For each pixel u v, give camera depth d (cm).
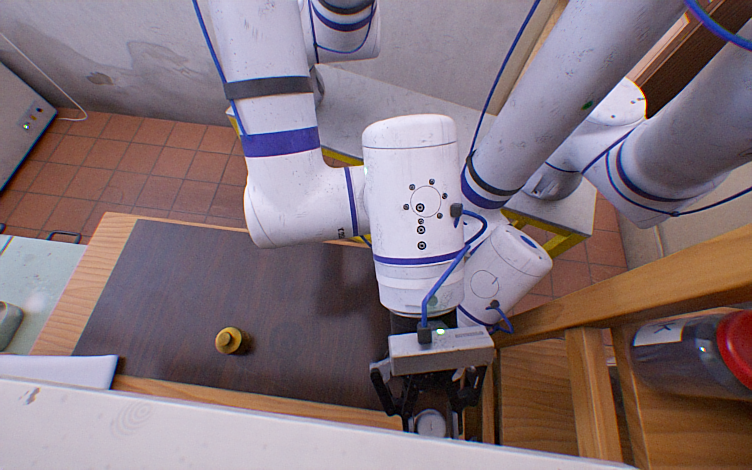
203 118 190.5
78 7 135.9
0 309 78.0
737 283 22.2
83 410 21.0
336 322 69.8
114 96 182.9
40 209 169.3
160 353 66.2
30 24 146.5
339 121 98.6
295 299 71.6
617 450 33.8
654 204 61.8
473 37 126.3
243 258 75.3
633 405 34.2
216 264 74.5
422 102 102.9
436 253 30.6
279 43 34.4
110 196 173.6
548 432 64.2
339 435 20.9
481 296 49.0
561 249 95.5
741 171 116.9
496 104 152.5
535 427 64.5
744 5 135.9
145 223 78.4
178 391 63.7
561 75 36.2
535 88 39.2
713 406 33.8
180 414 21.1
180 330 68.2
